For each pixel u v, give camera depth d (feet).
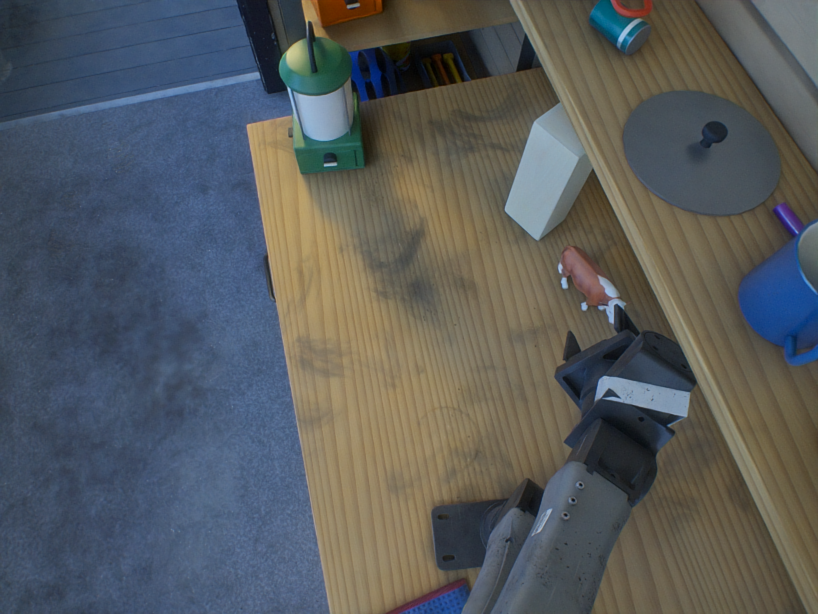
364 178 2.885
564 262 2.465
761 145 1.637
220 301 5.666
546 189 2.384
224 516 4.795
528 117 3.056
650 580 2.088
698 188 1.568
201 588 4.557
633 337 1.883
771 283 1.296
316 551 4.675
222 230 6.026
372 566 2.115
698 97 1.722
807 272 1.435
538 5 1.923
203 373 5.343
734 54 1.835
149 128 6.643
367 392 2.404
